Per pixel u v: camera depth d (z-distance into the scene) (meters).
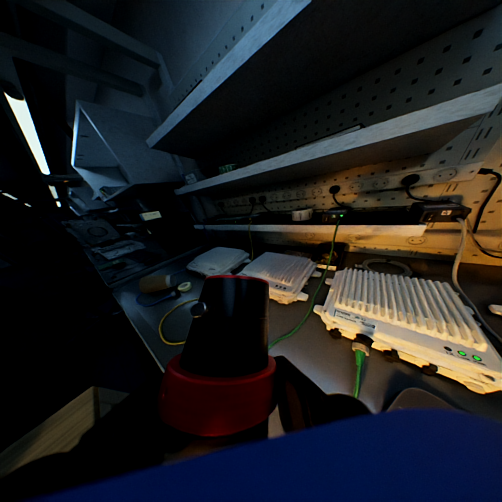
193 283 0.639
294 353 0.307
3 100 0.656
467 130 0.338
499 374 0.195
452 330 0.241
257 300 0.076
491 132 0.324
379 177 0.450
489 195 0.366
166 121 0.522
